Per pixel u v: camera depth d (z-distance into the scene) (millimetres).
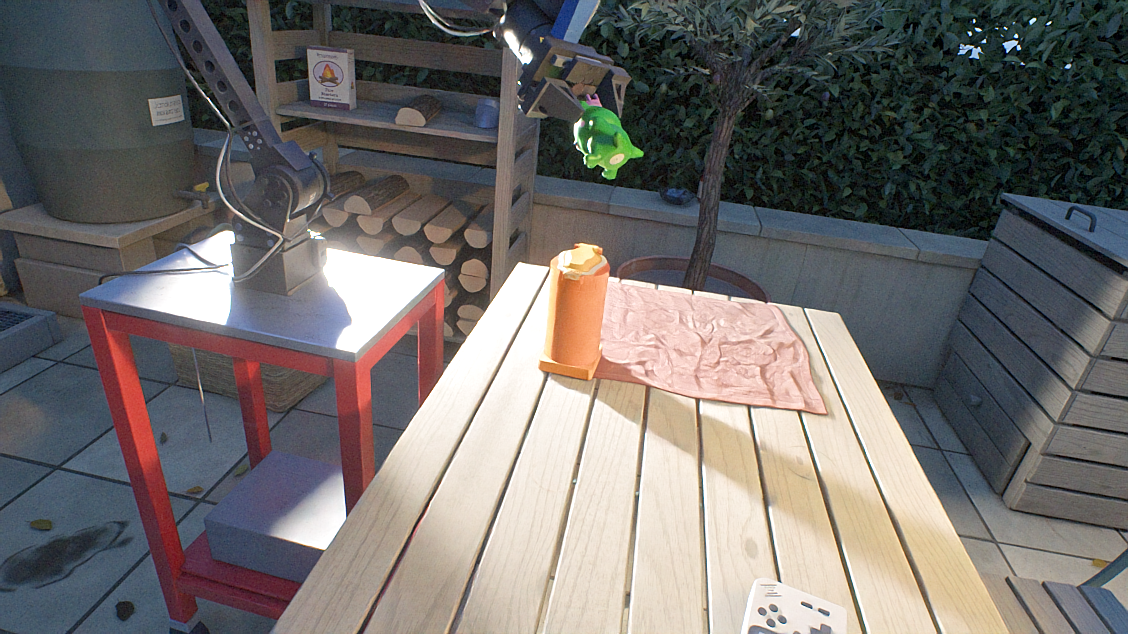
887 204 2494
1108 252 1498
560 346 809
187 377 1888
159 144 2062
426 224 2077
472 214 2174
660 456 695
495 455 668
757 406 808
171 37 2068
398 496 598
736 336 980
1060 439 1635
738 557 572
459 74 2709
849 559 583
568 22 650
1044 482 1697
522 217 2191
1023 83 2252
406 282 965
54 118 1871
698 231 1828
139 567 1310
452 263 2189
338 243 2066
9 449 1580
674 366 875
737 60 1511
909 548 604
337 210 2031
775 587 518
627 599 1371
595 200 2251
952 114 2328
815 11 1412
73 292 2142
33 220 2045
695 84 2541
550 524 586
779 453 722
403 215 2044
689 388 827
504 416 733
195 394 1871
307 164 849
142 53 1939
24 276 2150
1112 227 1726
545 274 1136
